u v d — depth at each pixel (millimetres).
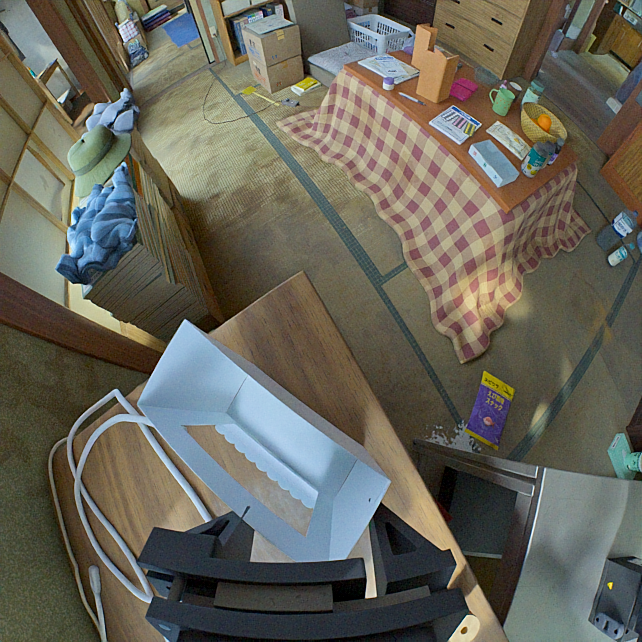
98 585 194
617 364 819
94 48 1132
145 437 258
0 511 158
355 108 1114
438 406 900
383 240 1121
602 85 1654
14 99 385
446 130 796
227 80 1748
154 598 54
